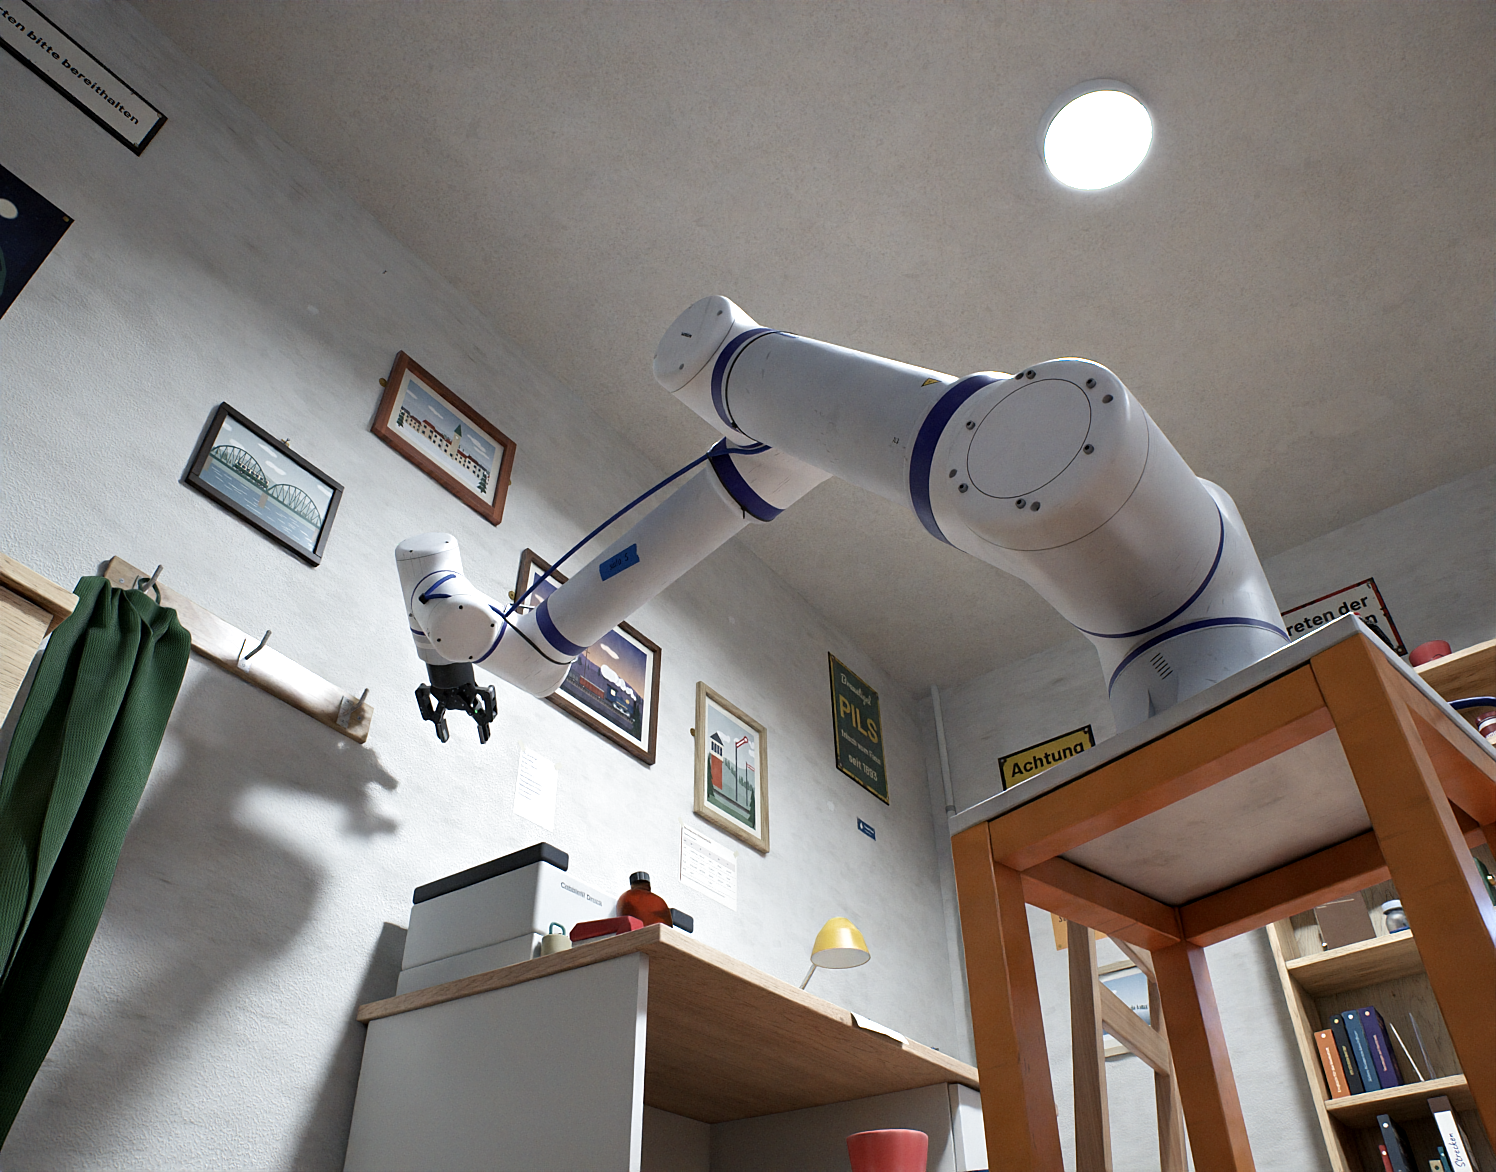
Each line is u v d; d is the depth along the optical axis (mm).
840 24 2023
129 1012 1280
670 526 1476
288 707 1681
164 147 1912
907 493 921
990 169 2260
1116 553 767
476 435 2357
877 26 2024
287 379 1958
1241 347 2604
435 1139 1319
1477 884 523
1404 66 2023
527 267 2479
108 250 1718
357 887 1649
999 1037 705
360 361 2147
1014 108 2147
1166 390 2722
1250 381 2687
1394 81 2049
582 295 2540
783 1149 1869
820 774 3030
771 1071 1690
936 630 3526
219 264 1922
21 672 929
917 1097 1765
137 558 1555
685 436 2887
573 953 1328
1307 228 2330
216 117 2061
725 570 3055
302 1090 1427
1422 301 2467
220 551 1688
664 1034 1538
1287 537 3146
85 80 1800
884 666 3685
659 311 2574
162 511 1624
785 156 2252
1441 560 2849
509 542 2314
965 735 3633
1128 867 869
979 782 3498
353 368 2121
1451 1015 491
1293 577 3133
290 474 1867
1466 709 2590
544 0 1992
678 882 2315
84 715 1281
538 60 2089
